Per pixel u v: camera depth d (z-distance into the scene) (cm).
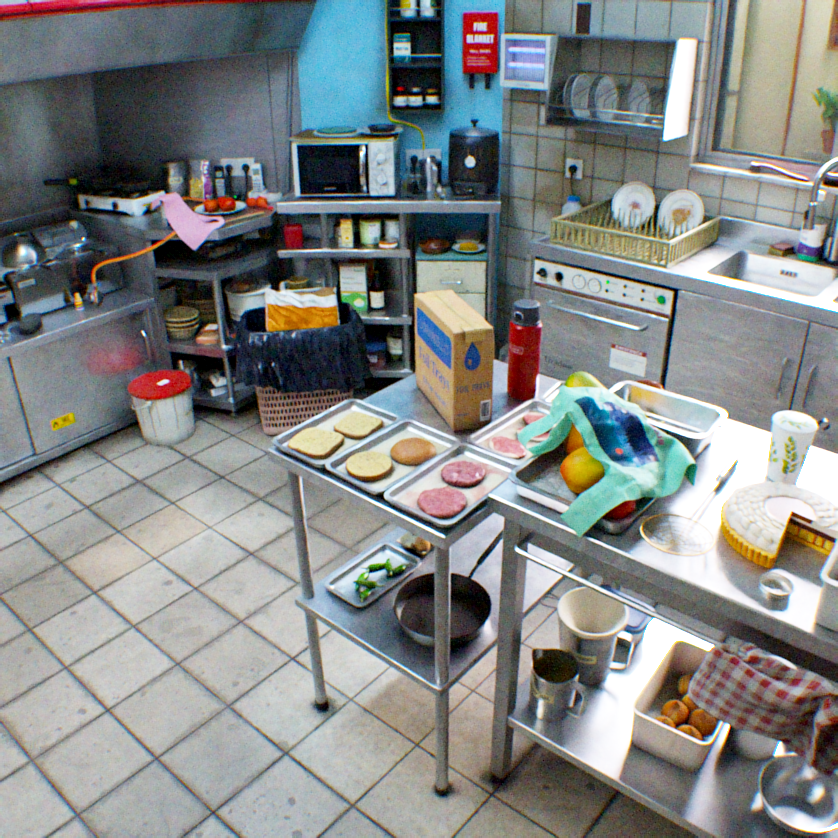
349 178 371.6
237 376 340.6
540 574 204.9
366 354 356.9
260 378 332.1
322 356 332.5
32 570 271.0
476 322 174.8
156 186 384.9
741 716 125.9
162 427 342.3
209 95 361.9
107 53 273.2
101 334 336.6
